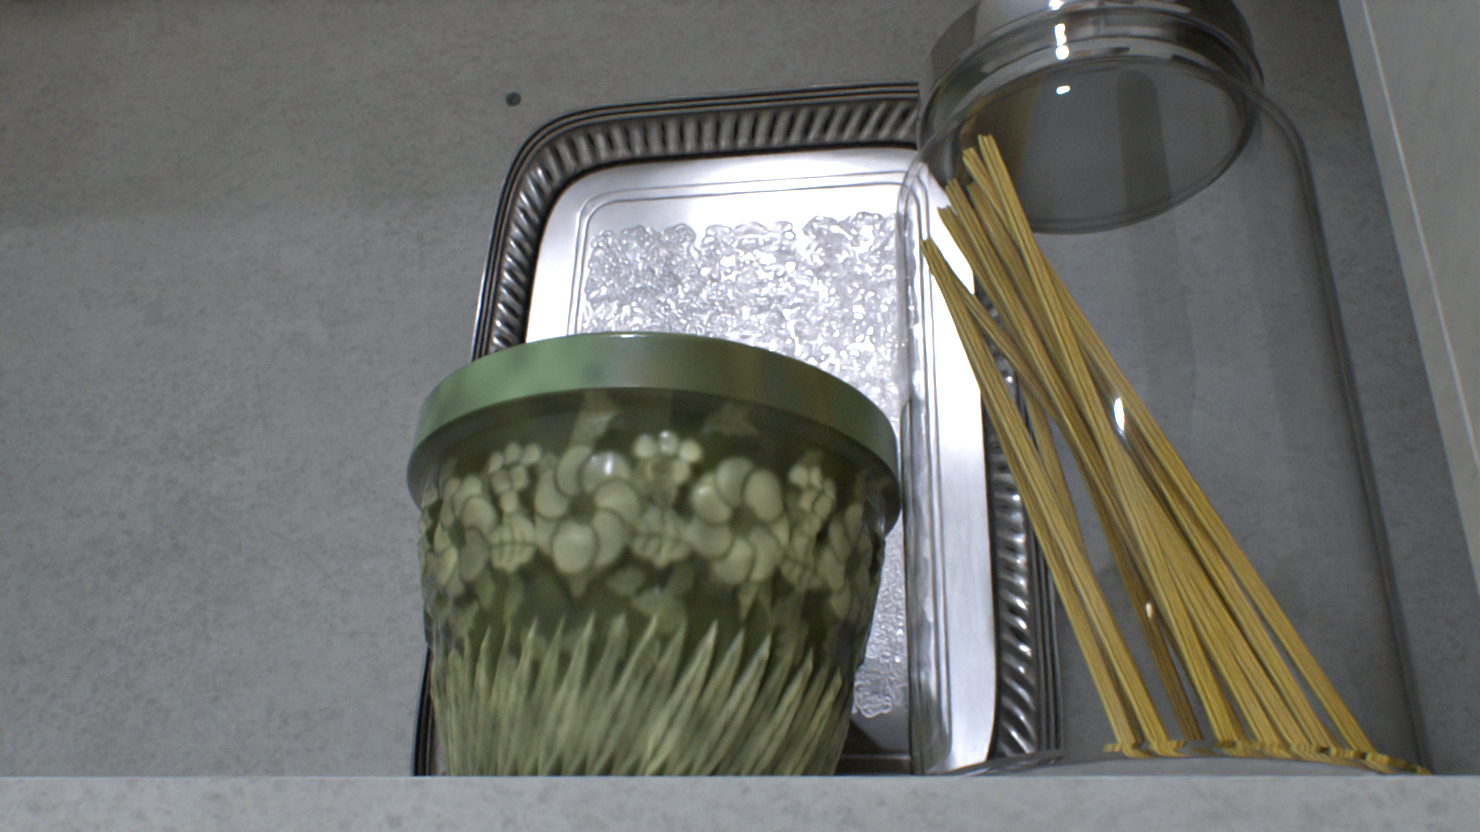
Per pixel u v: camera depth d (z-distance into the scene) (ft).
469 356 2.524
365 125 2.837
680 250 2.535
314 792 1.200
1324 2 2.595
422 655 2.259
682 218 2.572
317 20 3.007
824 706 1.467
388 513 2.395
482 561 1.445
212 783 1.219
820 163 2.587
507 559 1.427
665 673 1.363
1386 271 2.310
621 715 1.354
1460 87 1.100
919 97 1.732
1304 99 2.499
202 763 2.230
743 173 2.604
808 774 1.455
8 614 2.421
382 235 2.692
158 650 2.340
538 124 2.706
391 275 2.642
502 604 1.425
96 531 2.473
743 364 1.464
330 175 2.788
